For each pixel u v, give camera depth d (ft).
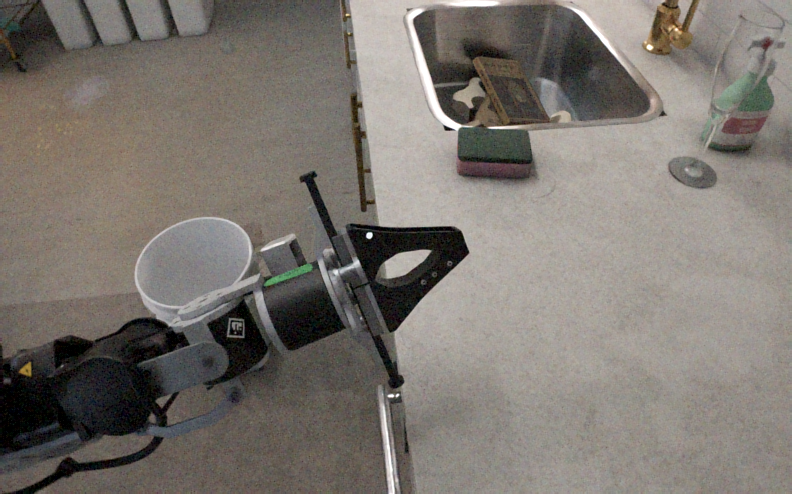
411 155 2.366
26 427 1.182
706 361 1.649
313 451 4.427
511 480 1.414
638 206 2.140
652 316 1.773
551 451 1.467
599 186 2.223
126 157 7.176
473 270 1.920
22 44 9.713
